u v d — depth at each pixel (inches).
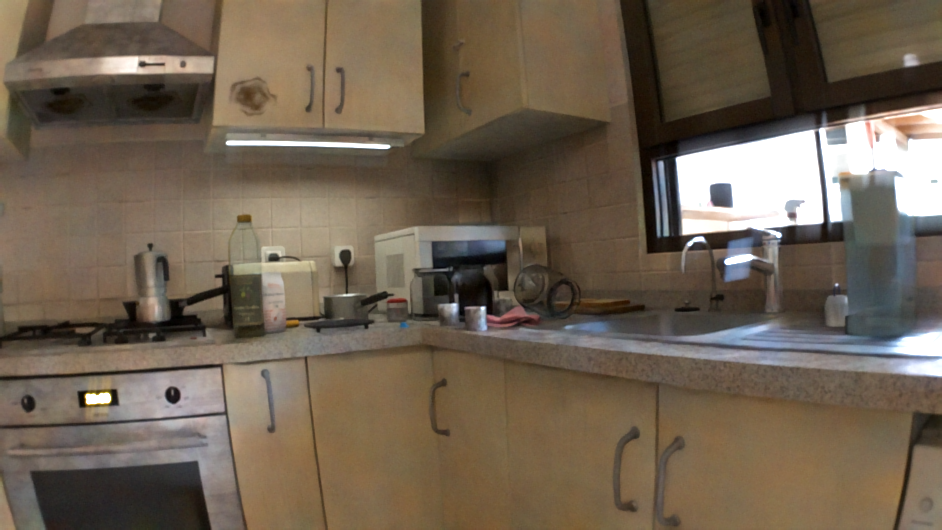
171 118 59.86
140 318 46.62
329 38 60.01
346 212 74.59
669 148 58.14
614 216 64.64
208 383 43.83
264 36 55.90
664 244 59.78
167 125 61.76
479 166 85.70
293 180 70.70
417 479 54.04
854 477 20.09
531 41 57.91
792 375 22.00
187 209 63.25
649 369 29.65
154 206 60.93
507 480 44.86
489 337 43.30
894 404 17.45
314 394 48.98
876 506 18.83
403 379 53.66
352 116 61.60
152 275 47.01
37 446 34.71
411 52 65.57
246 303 47.56
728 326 45.92
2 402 33.14
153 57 44.68
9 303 49.92
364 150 72.71
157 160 61.02
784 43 44.04
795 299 44.12
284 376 47.58
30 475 33.96
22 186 50.94
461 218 83.87
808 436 22.53
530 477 42.09
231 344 43.74
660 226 60.95
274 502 46.33
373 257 76.51
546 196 75.18
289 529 46.86
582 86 61.54
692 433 28.86
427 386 54.97
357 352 51.31
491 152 79.26
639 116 60.47
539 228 71.02
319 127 59.56
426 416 54.81
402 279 66.54
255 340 46.08
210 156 64.77
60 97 44.29
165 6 60.49
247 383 45.77
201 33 63.56
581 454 36.96
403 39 65.00
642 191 62.10
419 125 66.04
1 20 38.35
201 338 45.89
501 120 61.93
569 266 71.93
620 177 63.34
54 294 53.55
